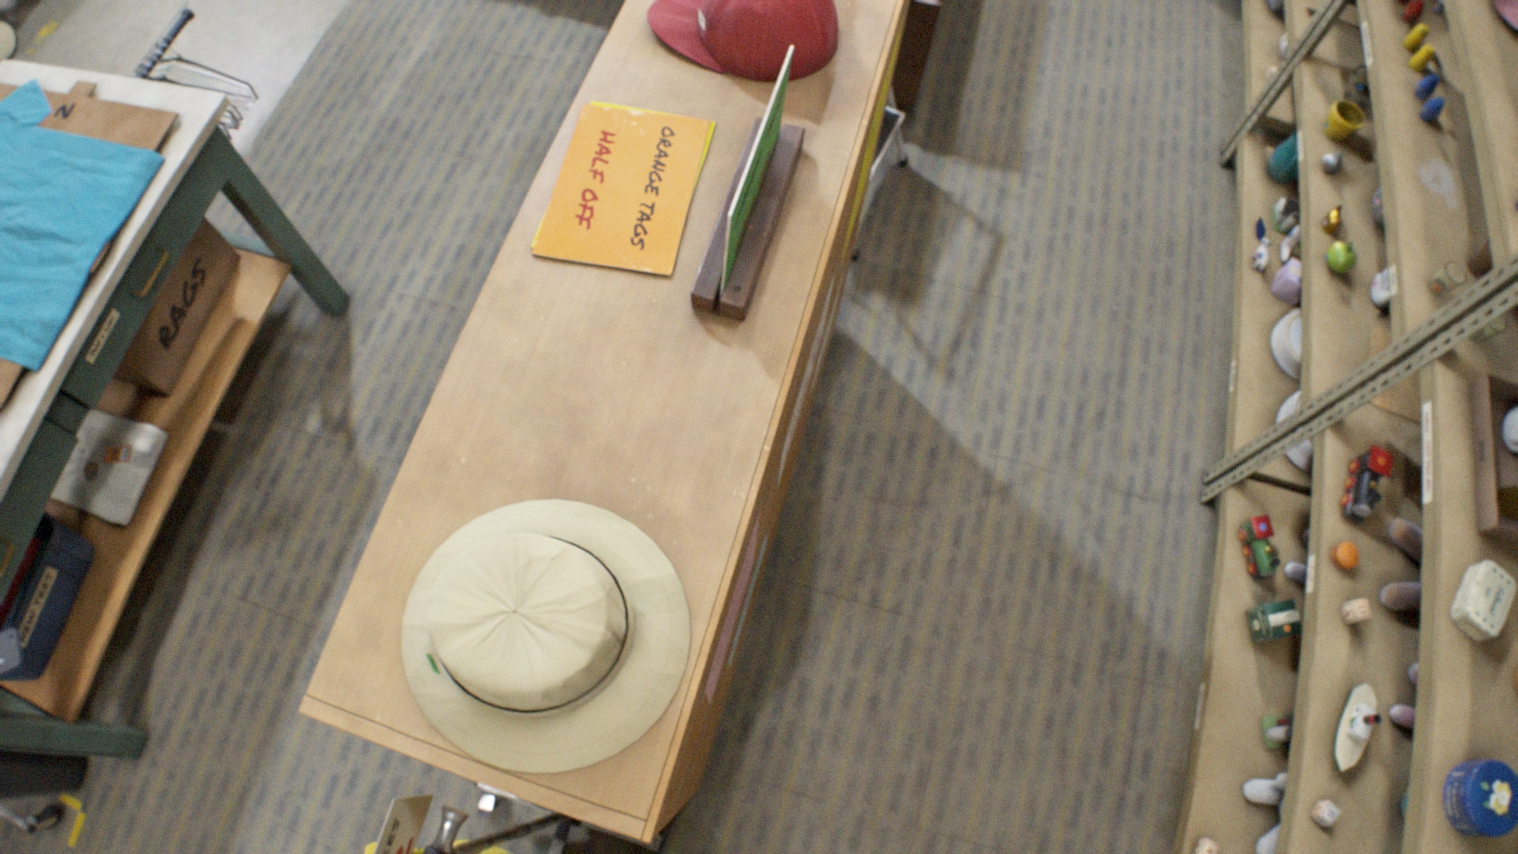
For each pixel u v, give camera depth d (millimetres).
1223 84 2828
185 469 2025
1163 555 2209
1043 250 2561
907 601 2177
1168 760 2015
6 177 1622
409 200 2656
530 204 1002
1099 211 2615
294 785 2014
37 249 1546
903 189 2646
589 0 2974
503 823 1987
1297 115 2175
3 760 1687
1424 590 1271
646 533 854
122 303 1633
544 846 1967
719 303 940
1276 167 2420
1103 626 2144
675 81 1070
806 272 963
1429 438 1357
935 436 2342
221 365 2119
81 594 1895
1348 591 1590
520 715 759
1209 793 1837
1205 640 2124
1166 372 2407
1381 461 1609
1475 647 1194
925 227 2593
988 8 2949
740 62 1049
